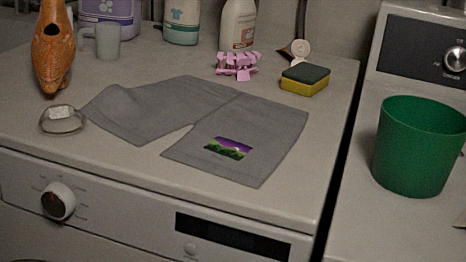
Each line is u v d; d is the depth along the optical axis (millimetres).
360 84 1244
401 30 965
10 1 1473
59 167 646
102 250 690
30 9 1461
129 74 897
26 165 662
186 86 867
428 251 524
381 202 604
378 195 618
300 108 837
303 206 581
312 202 590
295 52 994
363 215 576
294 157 684
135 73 905
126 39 1062
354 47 1210
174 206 607
